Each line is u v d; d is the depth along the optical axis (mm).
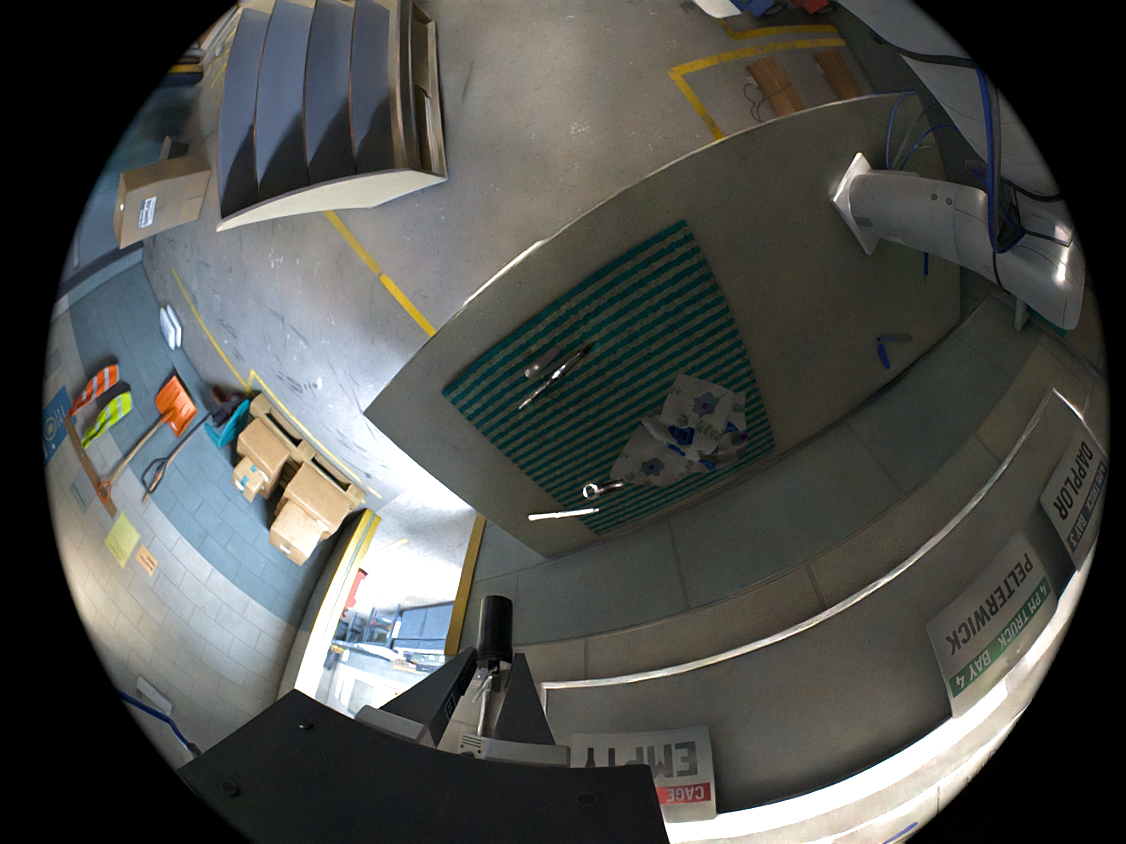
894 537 260
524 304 347
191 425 1223
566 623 524
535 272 325
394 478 1973
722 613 375
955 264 223
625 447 463
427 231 1093
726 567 427
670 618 421
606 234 300
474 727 408
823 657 221
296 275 1115
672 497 535
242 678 717
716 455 462
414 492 2051
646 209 281
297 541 1475
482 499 546
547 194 1033
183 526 892
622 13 481
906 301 296
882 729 90
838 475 390
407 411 434
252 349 1330
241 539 1387
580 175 986
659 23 502
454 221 1079
